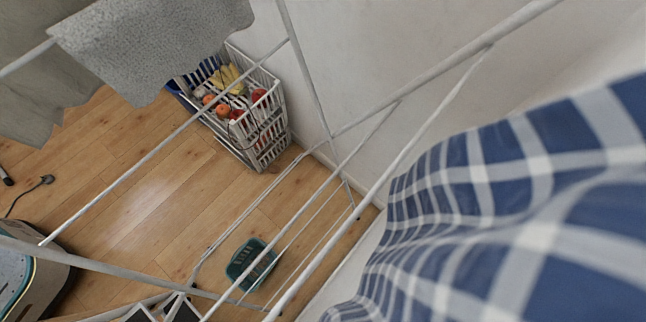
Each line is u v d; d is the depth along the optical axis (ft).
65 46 1.001
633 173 0.253
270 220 4.206
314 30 2.147
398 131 2.391
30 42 1.100
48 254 1.275
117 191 4.358
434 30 1.450
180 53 1.362
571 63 1.139
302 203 4.306
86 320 2.187
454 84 1.618
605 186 0.249
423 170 0.769
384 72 1.958
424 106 1.934
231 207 4.276
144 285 3.856
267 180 4.442
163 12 1.203
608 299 0.193
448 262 0.369
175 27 1.295
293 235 4.125
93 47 1.059
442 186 0.642
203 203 4.296
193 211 4.248
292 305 3.775
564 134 0.366
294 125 4.198
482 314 0.261
